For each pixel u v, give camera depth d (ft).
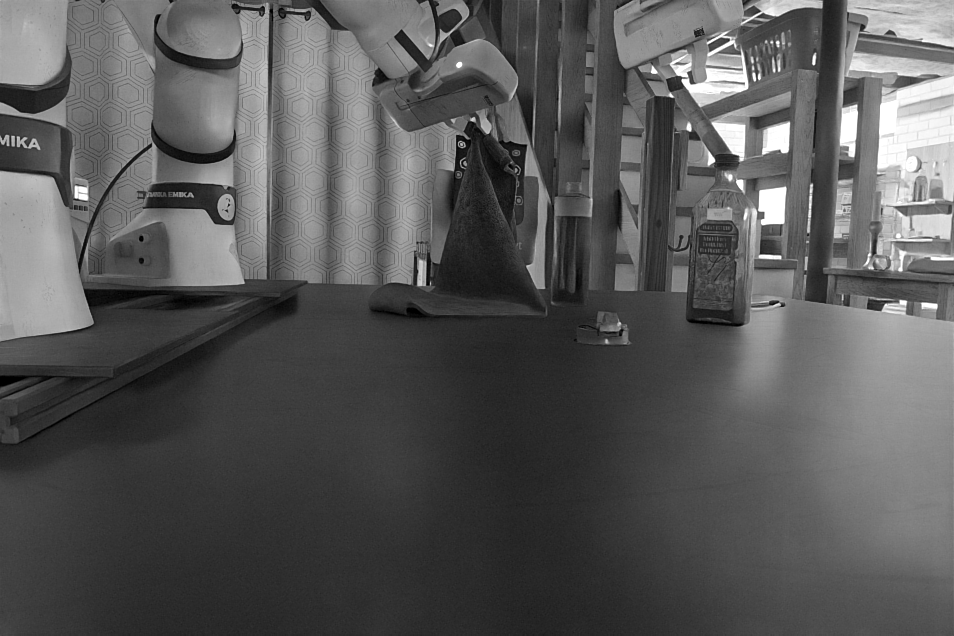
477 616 0.561
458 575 0.632
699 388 1.548
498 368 1.730
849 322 3.267
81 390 1.195
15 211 1.394
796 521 0.779
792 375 1.750
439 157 14.191
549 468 0.953
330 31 13.445
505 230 3.092
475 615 0.563
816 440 1.130
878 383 1.667
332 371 1.618
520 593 0.602
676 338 2.444
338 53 13.633
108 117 12.927
